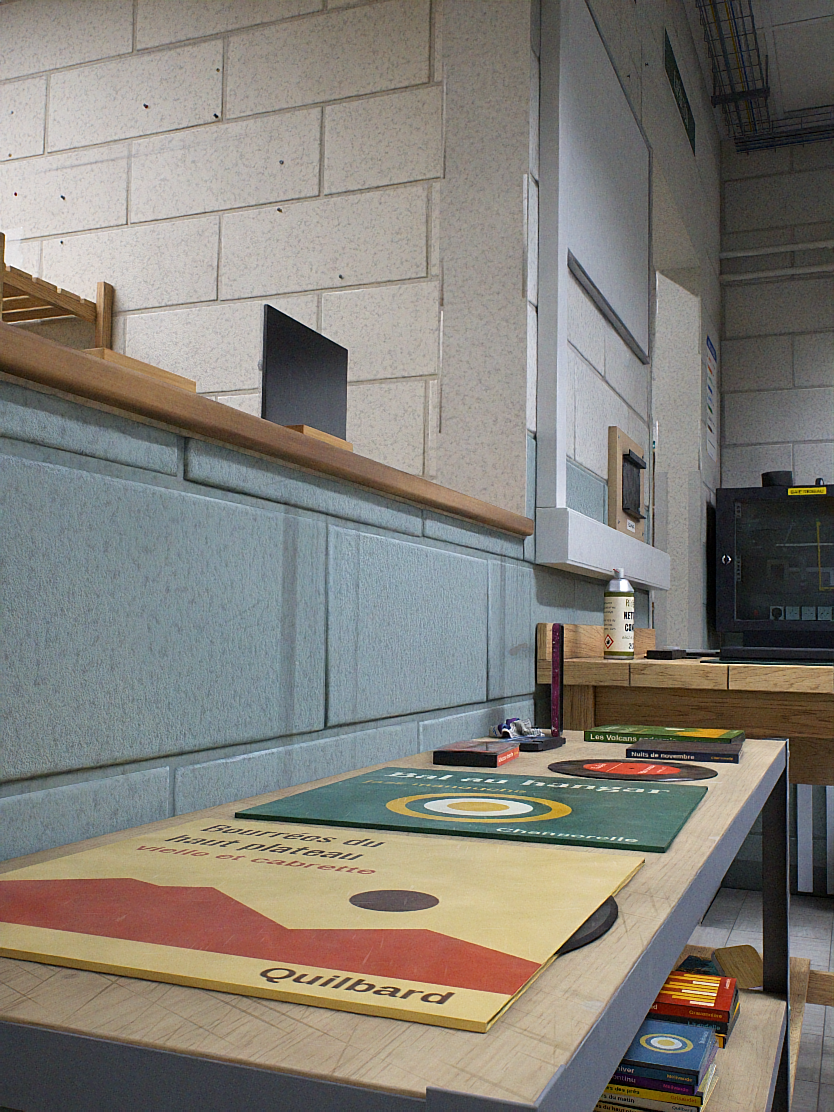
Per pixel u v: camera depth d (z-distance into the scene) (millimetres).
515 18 1779
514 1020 399
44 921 507
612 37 2385
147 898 554
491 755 1153
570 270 2017
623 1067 1103
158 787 814
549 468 1773
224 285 2488
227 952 463
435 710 1361
